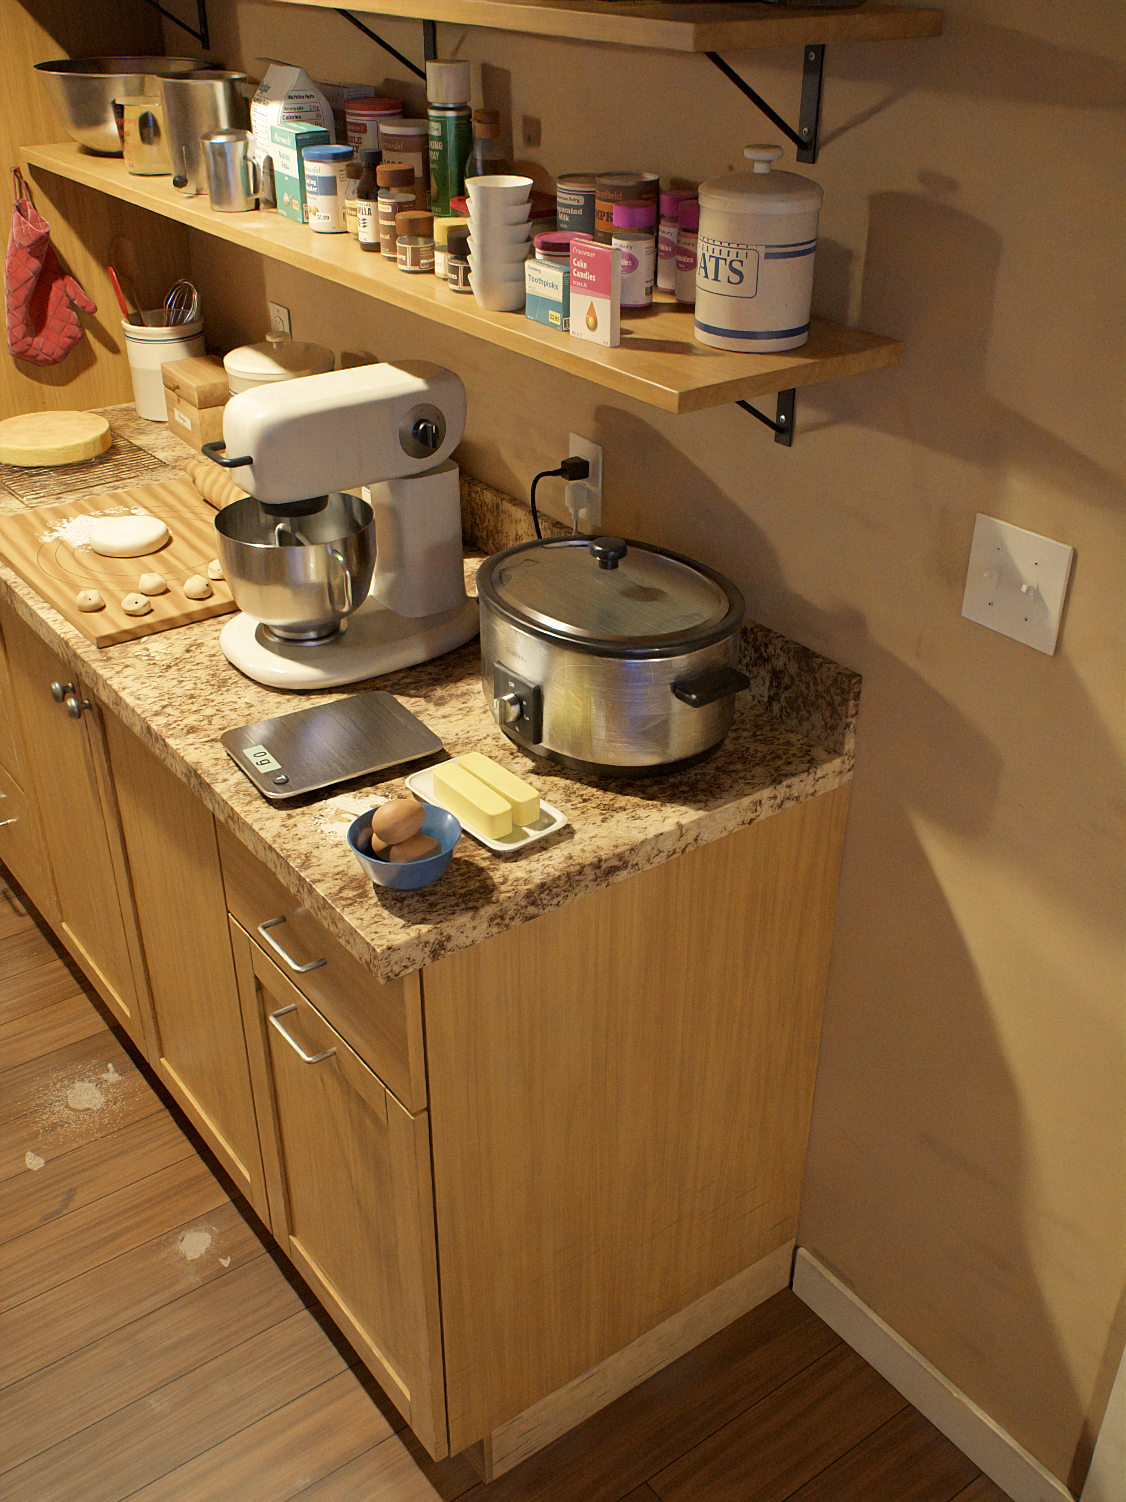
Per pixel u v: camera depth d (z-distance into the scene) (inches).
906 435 60.18
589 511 79.49
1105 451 52.89
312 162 74.53
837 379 62.32
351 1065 64.70
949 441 58.48
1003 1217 69.91
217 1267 87.56
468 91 74.91
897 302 58.48
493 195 59.98
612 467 76.99
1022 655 58.76
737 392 54.39
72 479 97.03
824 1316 84.29
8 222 103.27
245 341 108.78
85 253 107.27
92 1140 96.35
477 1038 60.76
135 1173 93.91
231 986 75.92
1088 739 57.37
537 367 79.73
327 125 80.79
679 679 62.72
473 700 72.45
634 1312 77.48
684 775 66.45
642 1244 75.14
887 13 51.21
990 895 64.20
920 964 69.25
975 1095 68.91
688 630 62.81
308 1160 75.16
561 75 70.82
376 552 73.87
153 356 107.02
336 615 72.86
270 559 69.95
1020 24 50.53
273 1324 84.12
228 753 67.87
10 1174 93.77
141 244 109.41
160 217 109.42
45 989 109.49
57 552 86.24
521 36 72.37
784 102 60.07
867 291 59.55
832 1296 83.00
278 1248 88.81
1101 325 51.50
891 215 57.42
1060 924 61.43
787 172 56.02
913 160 55.81
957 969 67.31
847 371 57.45
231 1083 82.65
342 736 67.87
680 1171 74.42
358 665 73.23
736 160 63.21
